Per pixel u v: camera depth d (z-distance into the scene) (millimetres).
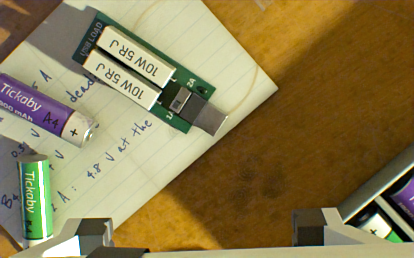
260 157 317
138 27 309
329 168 313
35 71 320
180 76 309
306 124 310
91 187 330
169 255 175
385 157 309
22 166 316
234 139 316
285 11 300
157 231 332
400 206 298
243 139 316
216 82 310
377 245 175
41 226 323
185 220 329
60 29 314
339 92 305
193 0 303
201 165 321
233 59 306
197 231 329
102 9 309
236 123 313
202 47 307
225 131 314
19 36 319
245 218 324
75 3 310
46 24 314
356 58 301
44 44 317
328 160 313
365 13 296
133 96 305
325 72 304
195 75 308
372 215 299
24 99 309
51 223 328
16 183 335
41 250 200
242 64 306
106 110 320
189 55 308
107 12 309
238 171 320
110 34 300
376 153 309
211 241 329
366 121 306
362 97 304
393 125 305
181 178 324
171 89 311
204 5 303
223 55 306
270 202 321
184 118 310
